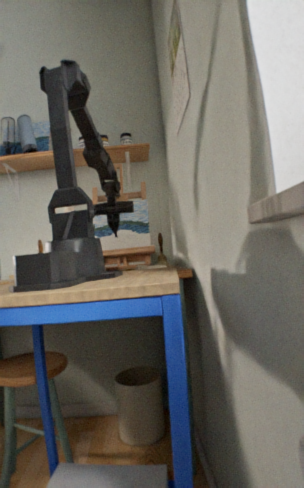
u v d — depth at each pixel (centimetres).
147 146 141.1
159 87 164.4
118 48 164.7
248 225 51.6
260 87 40.9
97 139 78.6
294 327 37.6
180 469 36.4
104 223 137.7
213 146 69.2
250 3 41.0
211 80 65.8
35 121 160.7
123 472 72.0
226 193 62.3
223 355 73.8
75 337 155.9
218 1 53.9
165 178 162.0
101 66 163.8
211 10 58.7
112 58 164.3
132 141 162.3
